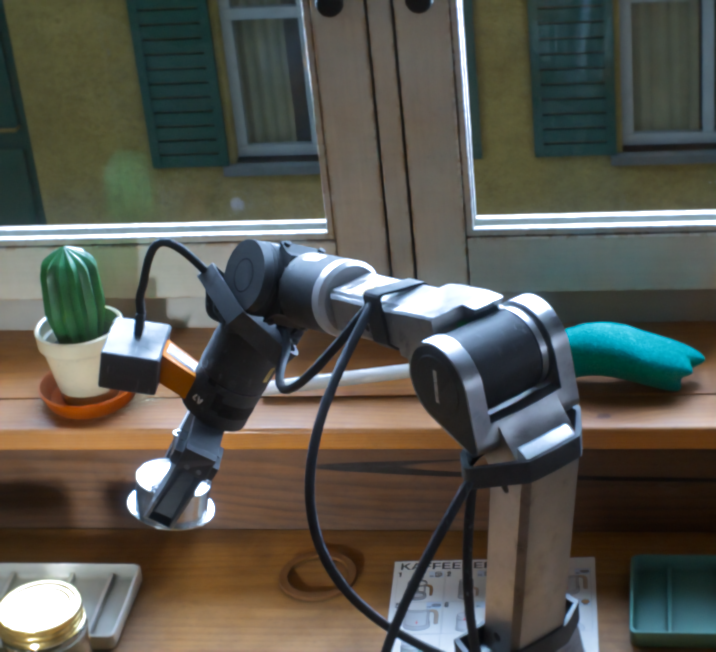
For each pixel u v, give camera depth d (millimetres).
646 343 1653
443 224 1720
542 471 1193
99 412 1717
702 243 1692
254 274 1381
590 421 1636
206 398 1434
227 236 1763
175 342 1839
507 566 1246
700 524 1730
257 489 1784
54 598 1580
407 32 1630
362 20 1631
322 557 1205
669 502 1723
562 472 1208
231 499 1794
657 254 1704
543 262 1725
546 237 1712
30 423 1727
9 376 1810
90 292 1684
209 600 1712
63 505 1828
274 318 1391
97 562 1783
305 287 1337
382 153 1693
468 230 1723
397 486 1758
